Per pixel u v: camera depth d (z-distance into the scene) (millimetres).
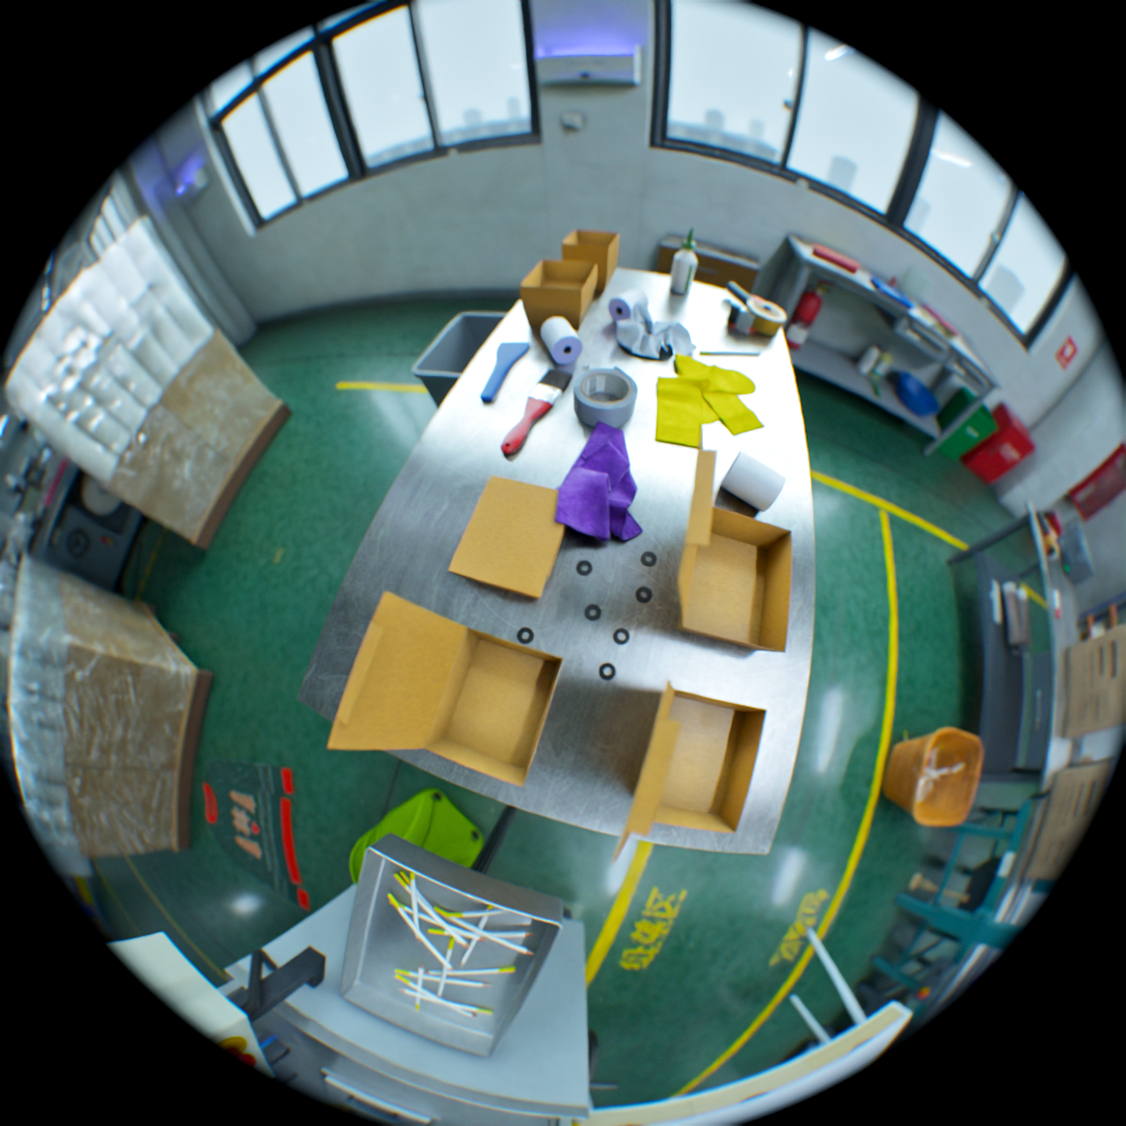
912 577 1151
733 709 361
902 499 1312
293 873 787
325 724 1050
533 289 561
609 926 756
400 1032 162
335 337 2049
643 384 568
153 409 817
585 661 396
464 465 512
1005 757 525
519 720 372
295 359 2003
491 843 555
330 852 852
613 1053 410
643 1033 474
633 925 752
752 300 625
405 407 1625
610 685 384
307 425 1653
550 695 353
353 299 2142
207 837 781
